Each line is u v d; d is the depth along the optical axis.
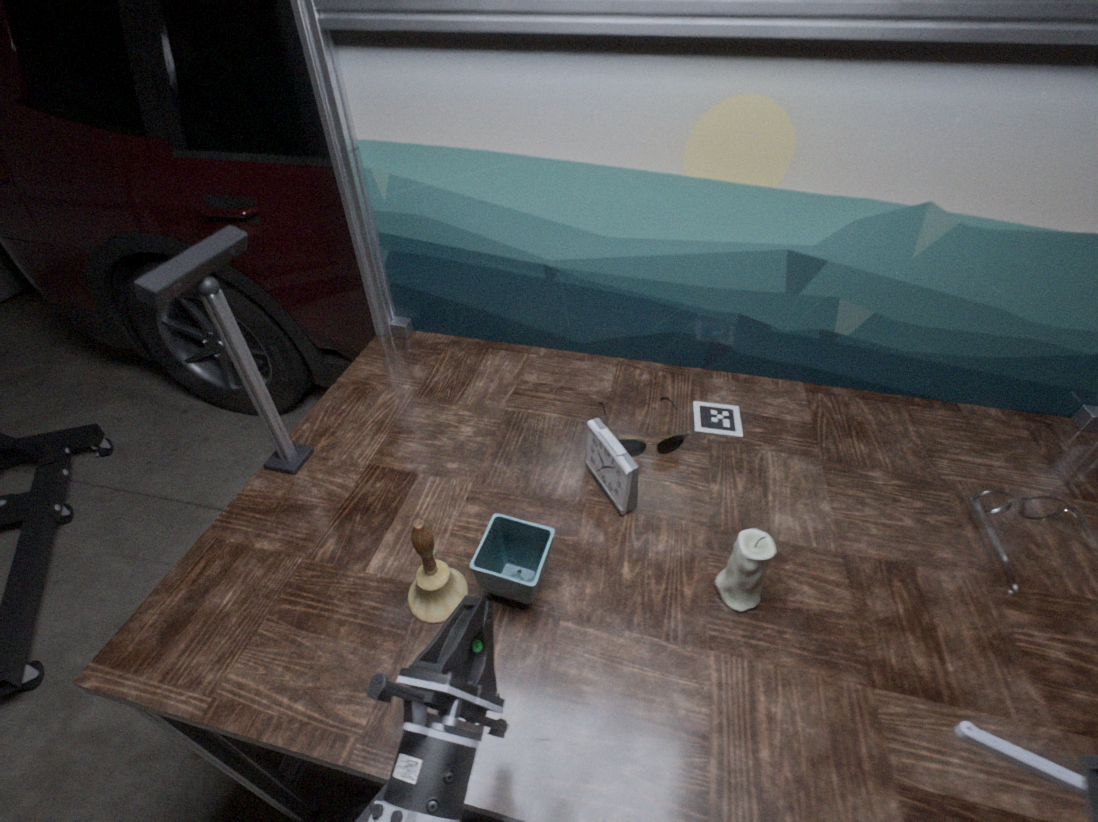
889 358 0.976
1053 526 0.784
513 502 0.823
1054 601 0.692
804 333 0.984
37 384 2.364
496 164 0.916
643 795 0.534
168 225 1.602
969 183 0.770
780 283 0.933
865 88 0.727
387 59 0.848
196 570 0.733
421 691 0.363
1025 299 0.855
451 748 0.354
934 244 0.834
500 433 0.943
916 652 0.642
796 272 0.914
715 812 0.523
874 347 0.969
